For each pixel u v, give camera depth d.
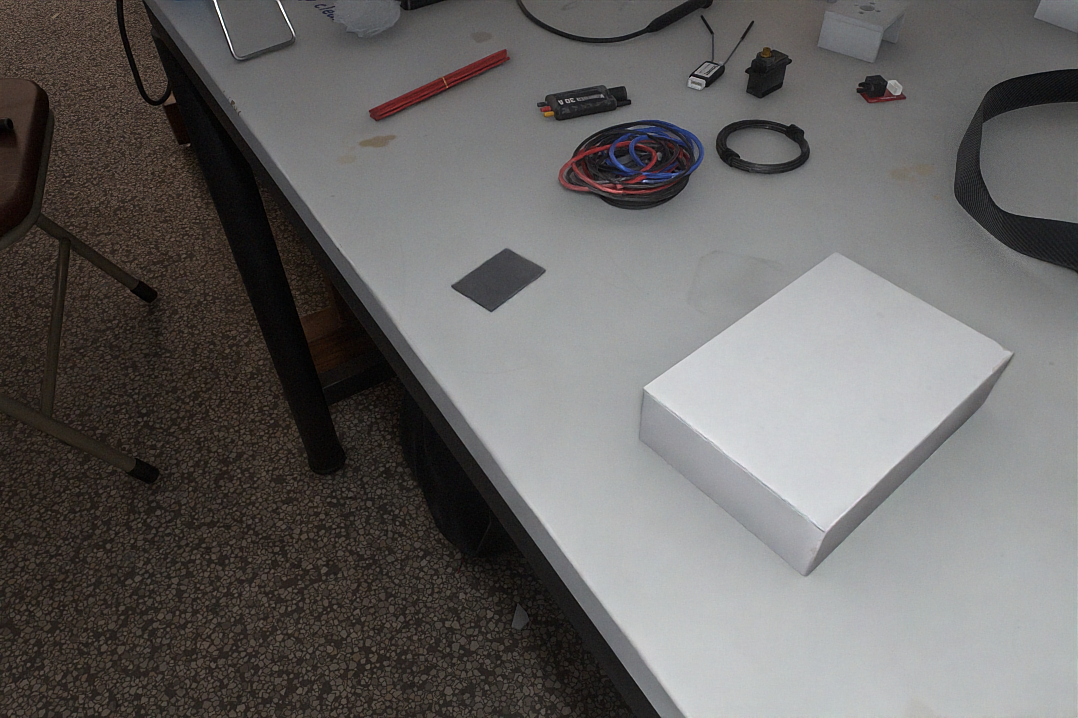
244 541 1.162
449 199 0.458
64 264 1.322
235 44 0.595
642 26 0.607
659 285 0.405
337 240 0.434
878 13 0.557
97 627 1.076
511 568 1.127
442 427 0.408
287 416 1.322
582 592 0.303
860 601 0.288
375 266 0.418
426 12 0.629
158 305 1.511
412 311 0.395
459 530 1.036
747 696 0.265
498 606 1.089
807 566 0.289
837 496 0.280
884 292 0.352
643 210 0.449
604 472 0.327
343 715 0.993
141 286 1.482
